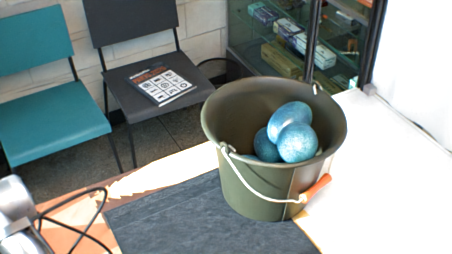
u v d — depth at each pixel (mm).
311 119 1204
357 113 1515
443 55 1309
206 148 1415
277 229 1198
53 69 2454
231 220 1220
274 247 1160
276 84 1254
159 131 2789
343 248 1159
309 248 1156
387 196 1272
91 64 2539
